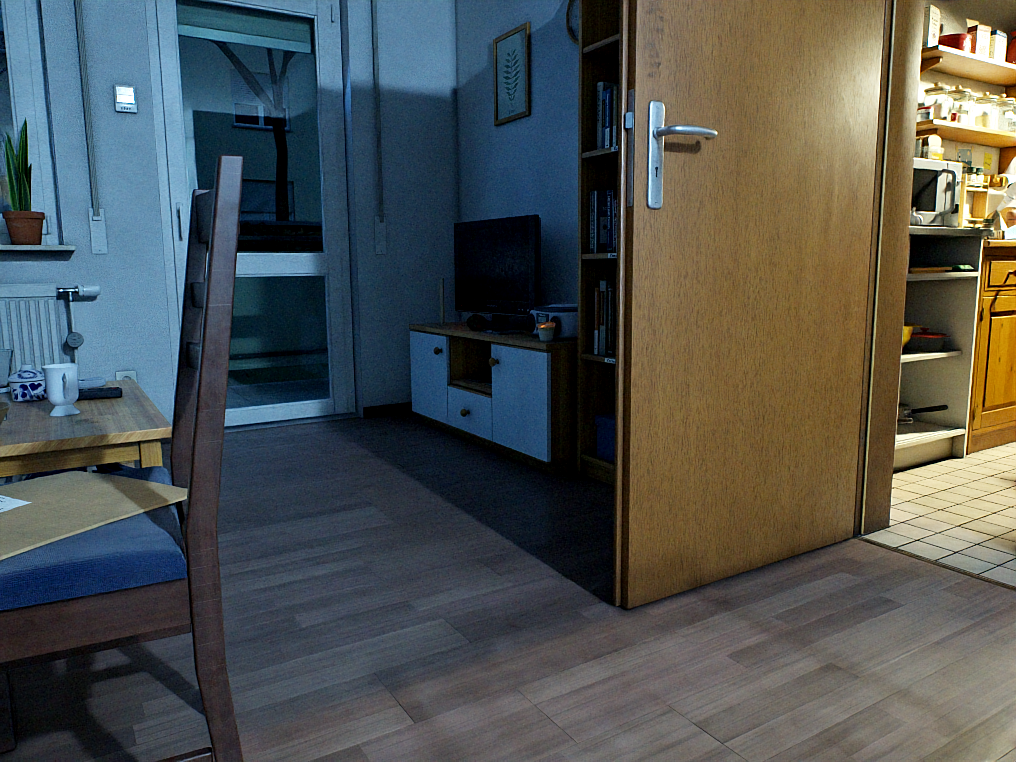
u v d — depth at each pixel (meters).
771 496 1.890
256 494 2.581
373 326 3.838
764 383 1.824
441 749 1.204
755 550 1.882
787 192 1.786
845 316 1.962
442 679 1.408
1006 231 3.205
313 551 2.054
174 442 1.188
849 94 1.864
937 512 2.319
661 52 1.535
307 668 1.452
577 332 2.704
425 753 1.194
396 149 3.790
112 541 0.862
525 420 2.833
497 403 3.004
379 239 3.793
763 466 1.859
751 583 1.818
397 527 2.237
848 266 1.944
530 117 3.364
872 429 2.095
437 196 3.940
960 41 3.109
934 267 2.655
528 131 3.387
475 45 3.723
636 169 1.536
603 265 2.709
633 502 1.642
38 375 2.066
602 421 2.659
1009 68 3.301
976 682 1.379
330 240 3.750
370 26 3.647
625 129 1.541
